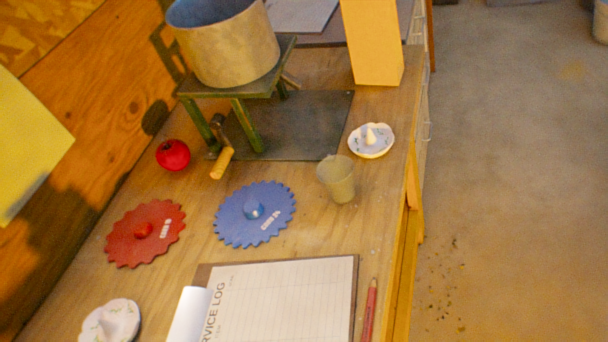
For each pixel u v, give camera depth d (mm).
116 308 821
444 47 2846
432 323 1652
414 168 1567
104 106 1009
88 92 965
